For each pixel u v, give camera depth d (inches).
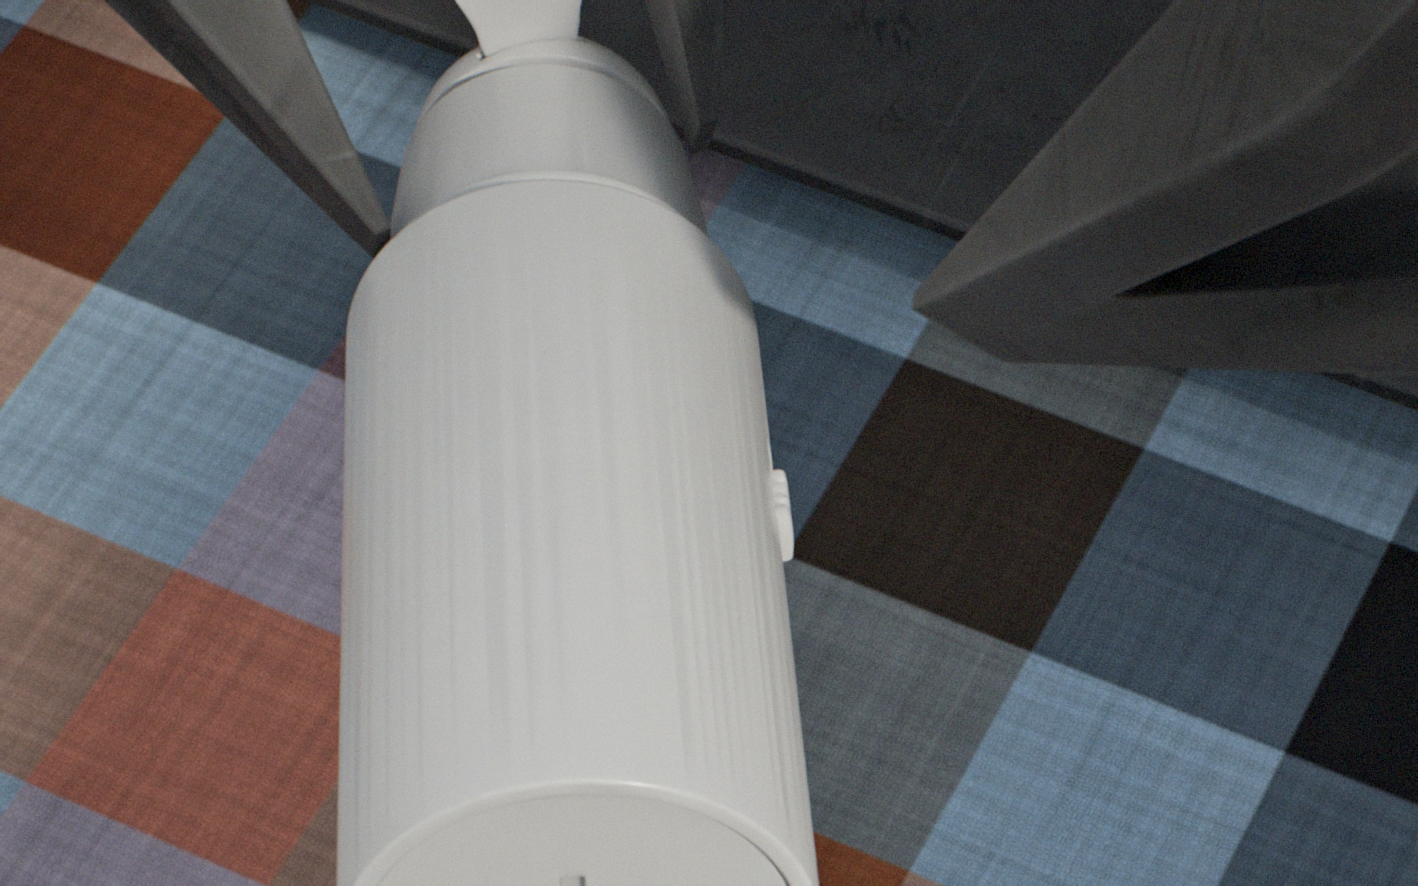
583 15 28.02
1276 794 25.97
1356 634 26.70
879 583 26.93
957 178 27.16
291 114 11.02
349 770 9.82
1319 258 9.14
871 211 28.82
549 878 9.60
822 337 28.15
